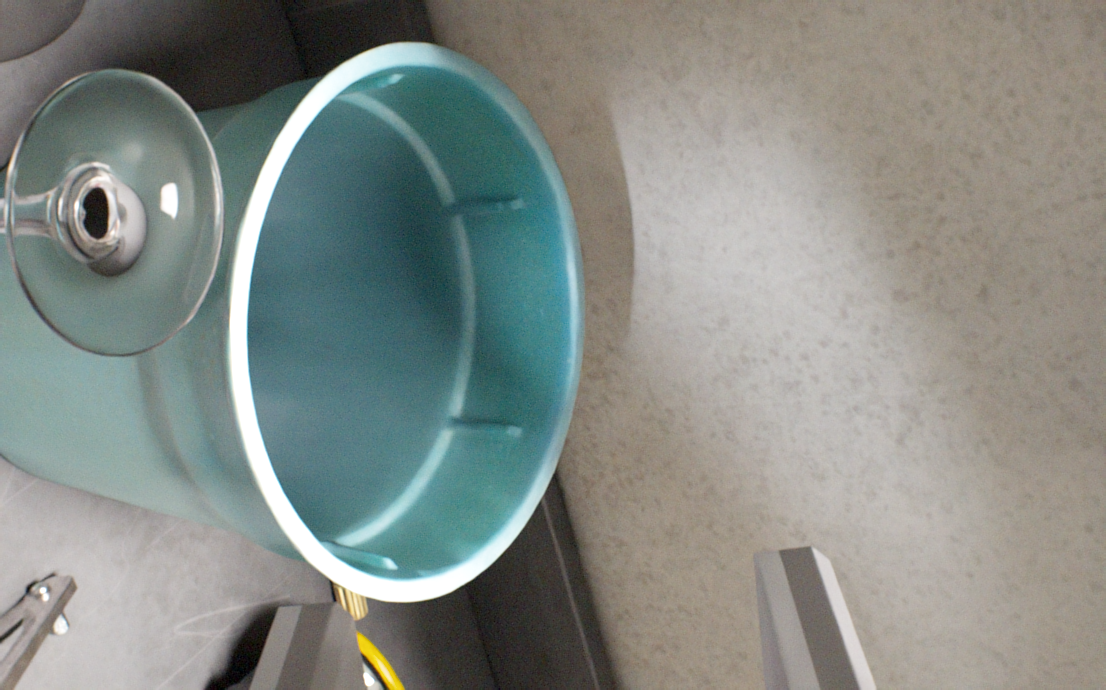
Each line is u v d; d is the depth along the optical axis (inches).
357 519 22.59
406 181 23.51
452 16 26.67
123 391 20.02
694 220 26.08
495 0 26.12
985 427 25.05
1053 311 23.62
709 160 25.45
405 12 26.32
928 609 27.12
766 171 25.03
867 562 27.33
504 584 31.01
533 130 22.38
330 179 24.01
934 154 23.50
